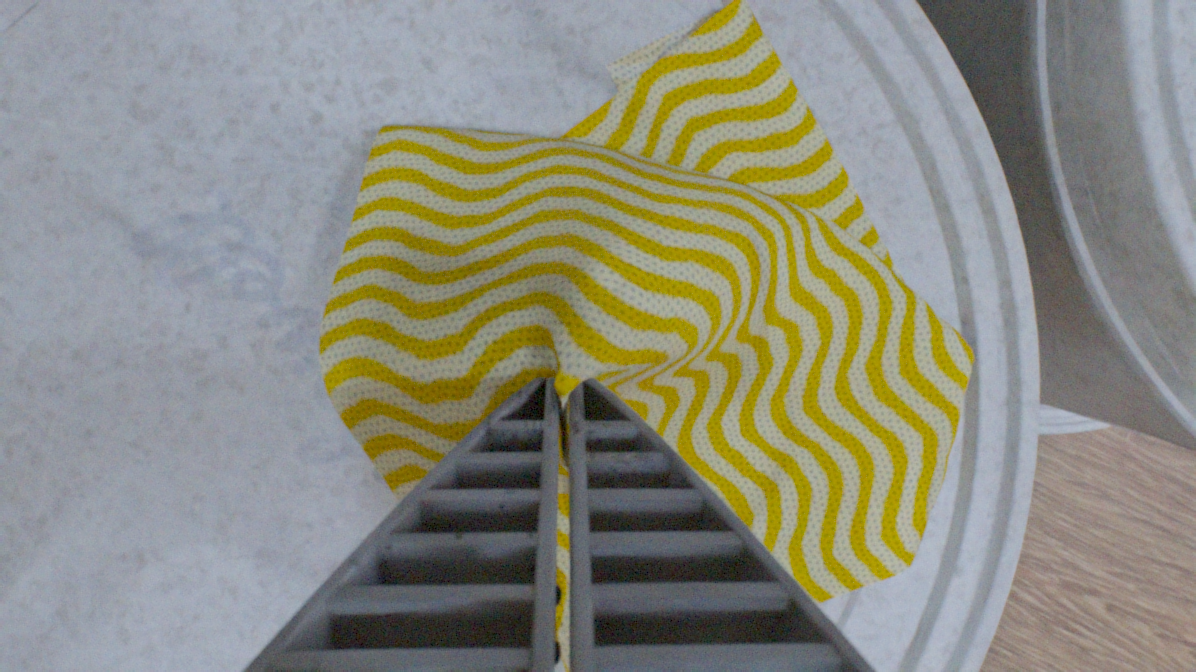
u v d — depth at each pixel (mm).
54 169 247
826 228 233
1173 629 1108
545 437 143
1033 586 1096
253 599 255
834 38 257
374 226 216
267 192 250
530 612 105
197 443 252
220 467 253
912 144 259
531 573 117
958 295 262
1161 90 261
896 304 245
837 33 257
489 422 147
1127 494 1097
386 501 256
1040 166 334
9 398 249
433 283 192
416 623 105
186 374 251
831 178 251
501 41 252
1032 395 258
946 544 265
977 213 261
